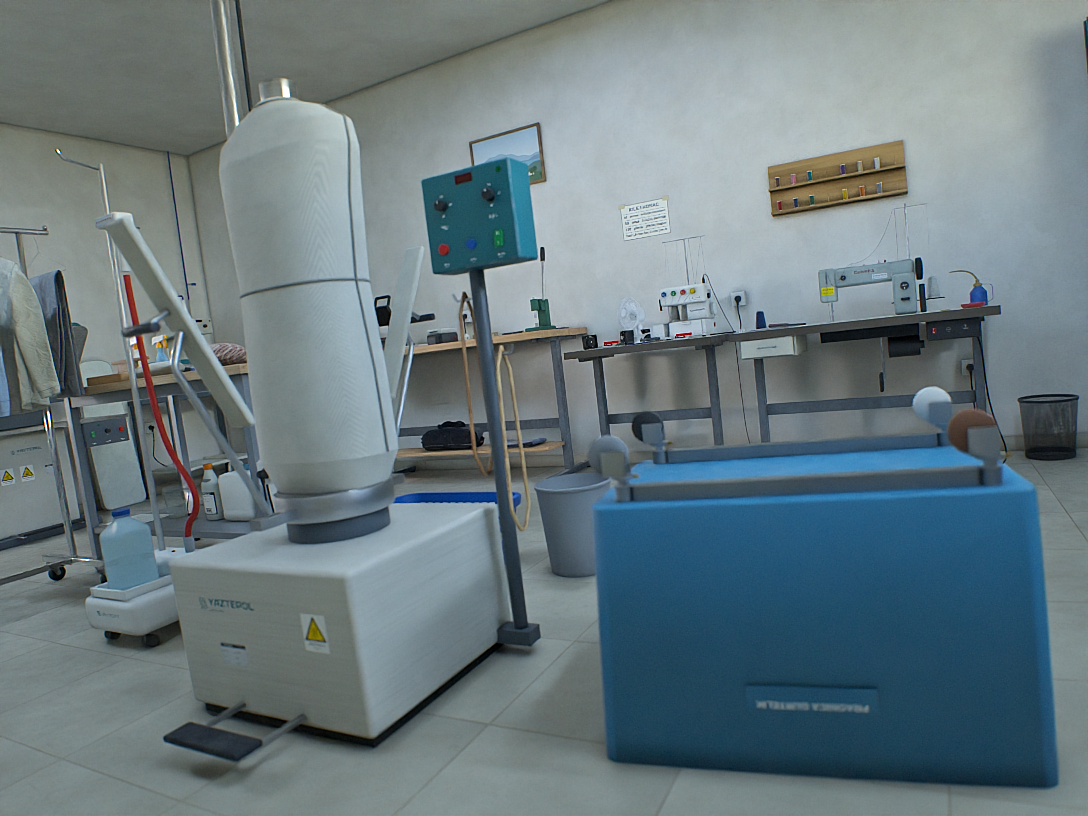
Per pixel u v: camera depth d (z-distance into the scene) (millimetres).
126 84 4521
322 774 1440
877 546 1177
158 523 2530
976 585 1131
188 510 3223
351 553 1608
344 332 1681
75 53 3998
